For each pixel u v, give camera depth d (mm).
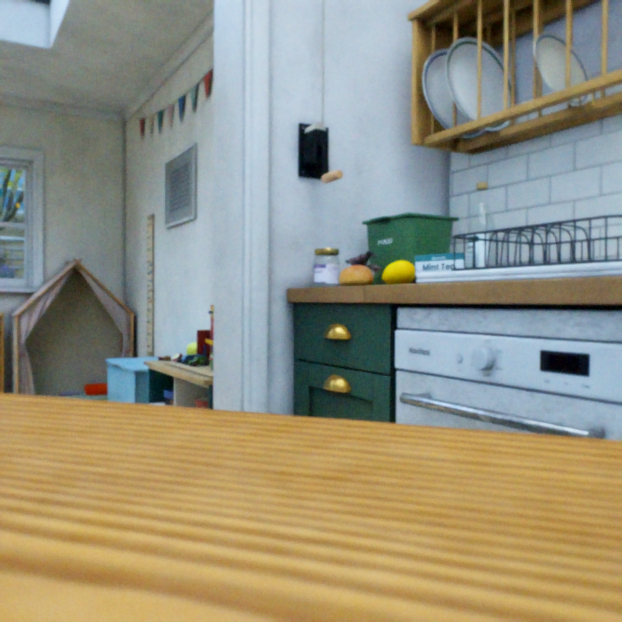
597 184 1546
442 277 1202
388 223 1666
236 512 256
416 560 209
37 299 5417
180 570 200
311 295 1586
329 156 1780
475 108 1688
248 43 1627
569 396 958
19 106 5336
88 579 193
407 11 1918
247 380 1642
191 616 171
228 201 1718
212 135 3856
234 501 270
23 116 5359
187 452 358
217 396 1794
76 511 256
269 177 1683
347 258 1818
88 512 255
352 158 1821
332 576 196
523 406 1028
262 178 1648
